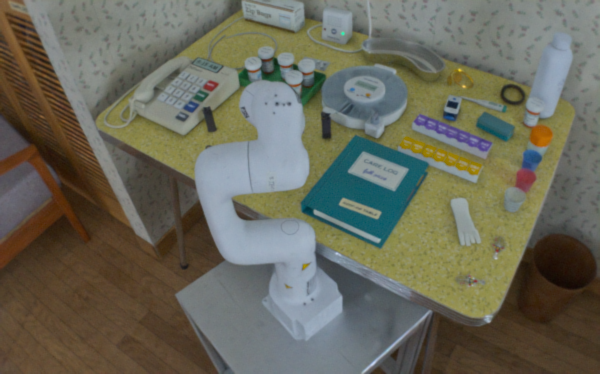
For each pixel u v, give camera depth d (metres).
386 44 1.396
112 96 1.382
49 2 1.094
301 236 0.867
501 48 1.275
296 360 0.990
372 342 1.007
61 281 1.808
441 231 0.975
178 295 1.109
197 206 1.939
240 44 1.484
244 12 1.559
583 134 1.290
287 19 1.483
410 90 1.284
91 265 1.853
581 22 1.098
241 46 1.476
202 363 1.568
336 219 0.974
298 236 0.865
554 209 1.522
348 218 0.972
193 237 1.921
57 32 1.146
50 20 1.116
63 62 1.221
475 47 1.320
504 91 1.258
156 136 1.222
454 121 1.193
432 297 0.878
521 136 1.145
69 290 1.779
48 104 1.589
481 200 1.022
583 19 1.090
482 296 0.871
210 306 1.086
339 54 1.415
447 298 0.874
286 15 1.474
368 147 1.102
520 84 1.280
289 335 1.029
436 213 1.007
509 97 1.245
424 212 1.011
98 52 1.279
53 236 1.960
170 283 1.783
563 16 1.116
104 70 1.321
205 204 0.755
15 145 1.753
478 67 1.356
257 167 0.713
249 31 1.533
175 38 1.506
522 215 0.988
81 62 1.244
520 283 1.690
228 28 1.555
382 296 1.079
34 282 1.808
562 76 1.082
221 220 0.787
